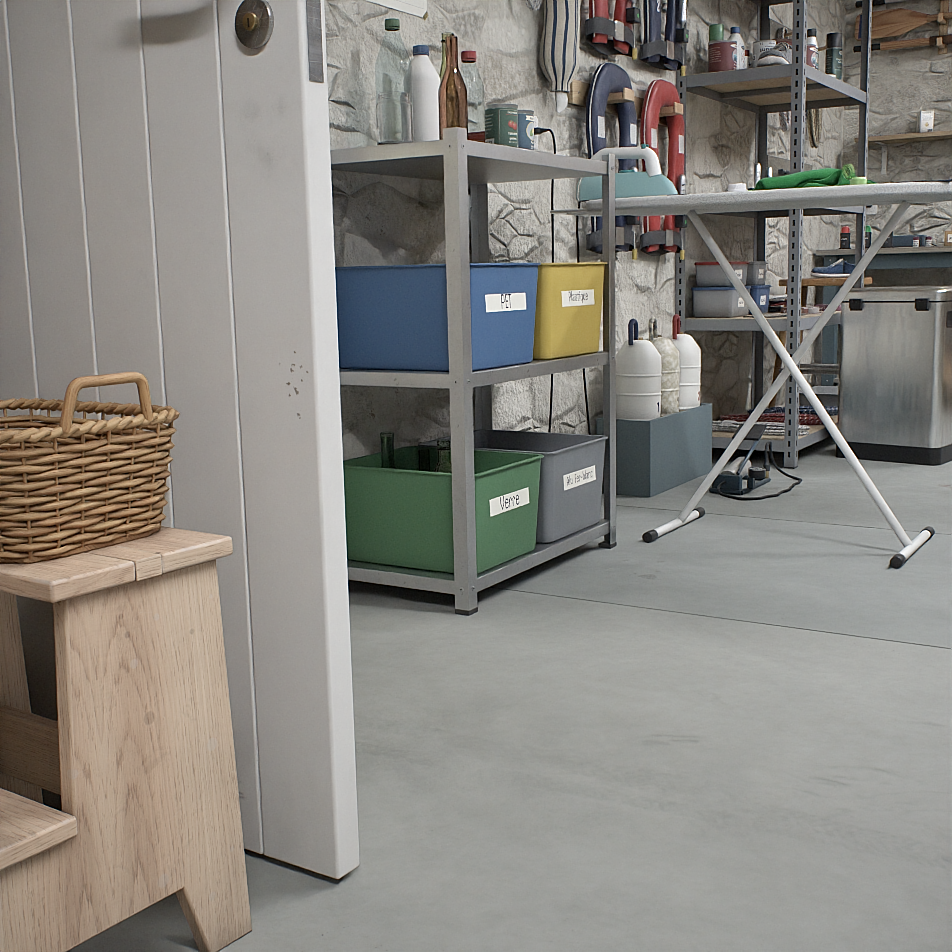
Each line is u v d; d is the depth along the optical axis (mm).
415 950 1257
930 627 2338
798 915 1309
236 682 1432
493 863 1439
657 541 3135
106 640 1113
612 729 1853
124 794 1144
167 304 1400
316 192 1272
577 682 2069
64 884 1096
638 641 2291
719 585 2684
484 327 2486
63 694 1089
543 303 2716
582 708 1945
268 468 1351
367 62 2723
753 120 4948
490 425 3232
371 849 1481
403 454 2893
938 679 2044
